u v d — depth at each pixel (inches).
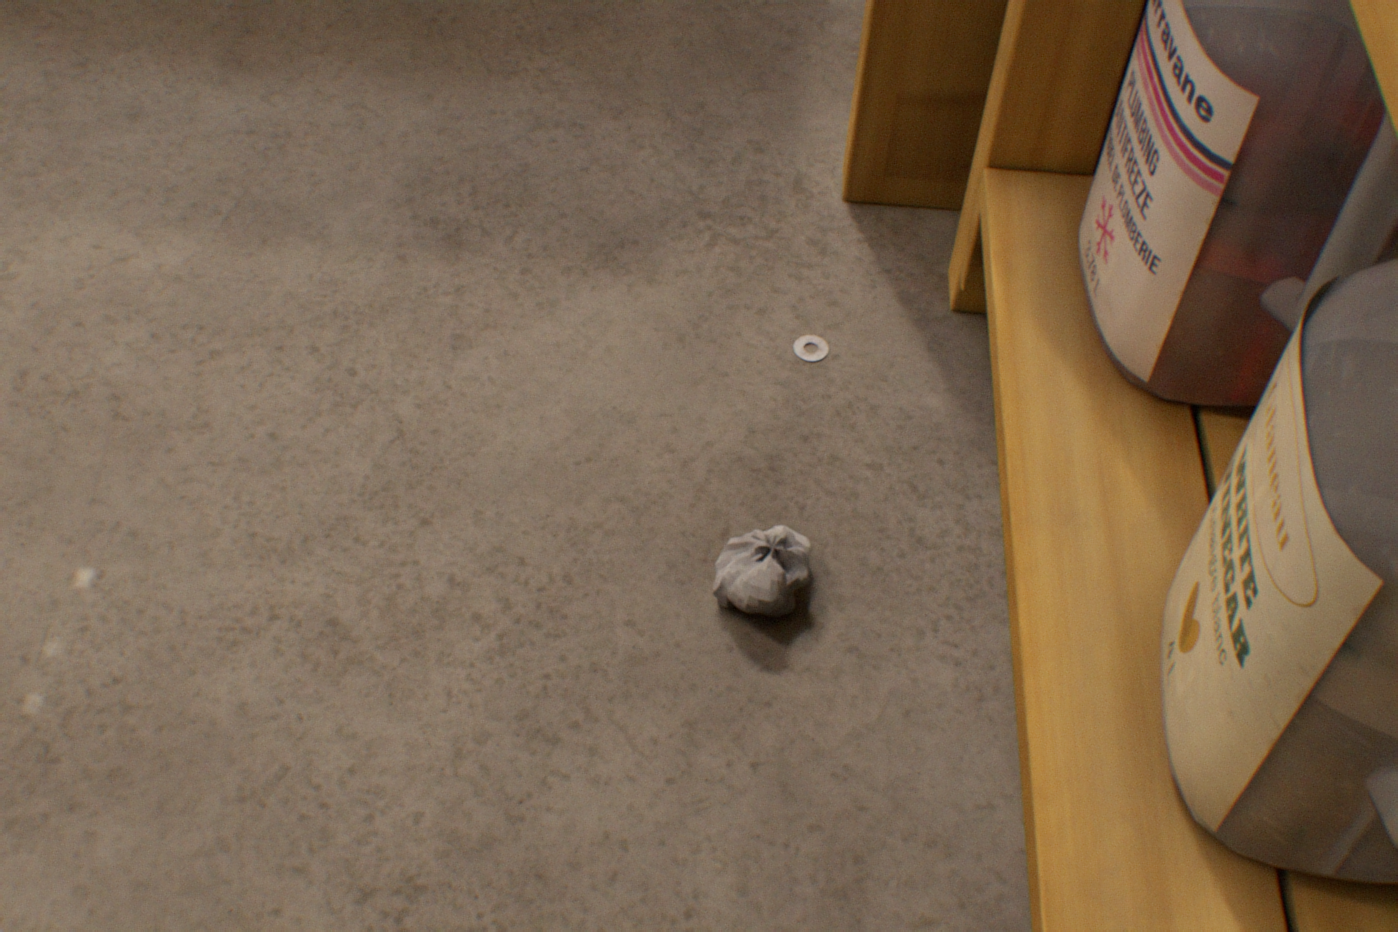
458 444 34.75
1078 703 25.53
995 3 35.57
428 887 27.98
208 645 31.11
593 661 31.20
